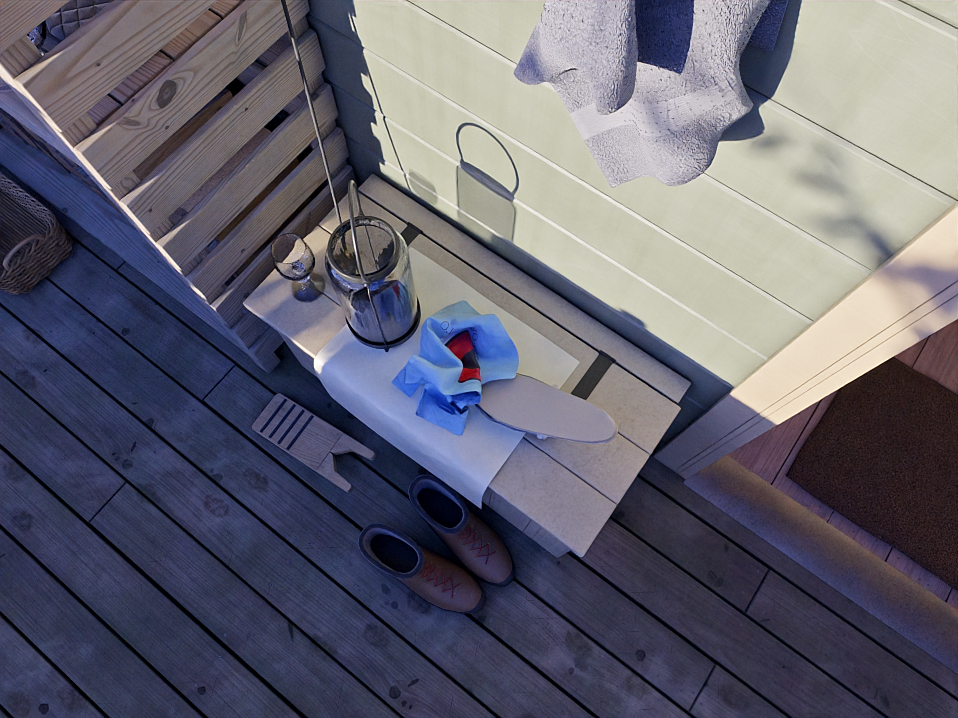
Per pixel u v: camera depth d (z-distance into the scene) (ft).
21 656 4.838
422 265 4.305
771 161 2.384
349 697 4.762
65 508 5.204
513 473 3.844
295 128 3.904
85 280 5.893
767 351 3.320
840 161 2.206
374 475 5.313
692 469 5.057
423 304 4.209
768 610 4.986
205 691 4.767
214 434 5.421
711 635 4.924
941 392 5.559
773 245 2.713
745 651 4.888
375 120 3.976
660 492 5.361
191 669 4.816
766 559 5.115
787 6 1.914
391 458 5.361
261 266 4.452
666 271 3.324
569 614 4.964
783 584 5.051
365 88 3.760
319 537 5.146
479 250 4.349
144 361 5.634
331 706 4.741
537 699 4.768
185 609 5.047
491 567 4.832
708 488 5.277
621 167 2.451
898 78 1.878
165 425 5.444
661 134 2.075
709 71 1.844
